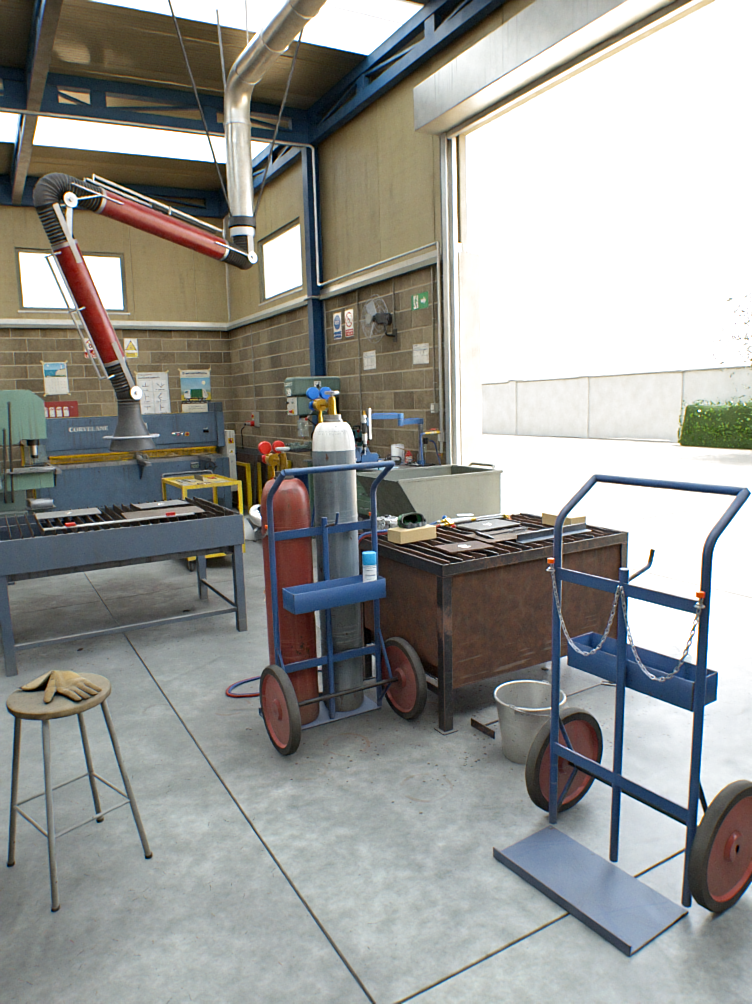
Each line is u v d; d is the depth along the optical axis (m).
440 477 5.381
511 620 3.283
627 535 3.608
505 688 3.024
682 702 1.963
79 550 4.066
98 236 10.468
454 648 3.130
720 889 1.973
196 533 4.405
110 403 10.819
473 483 5.560
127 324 10.785
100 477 8.605
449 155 5.991
